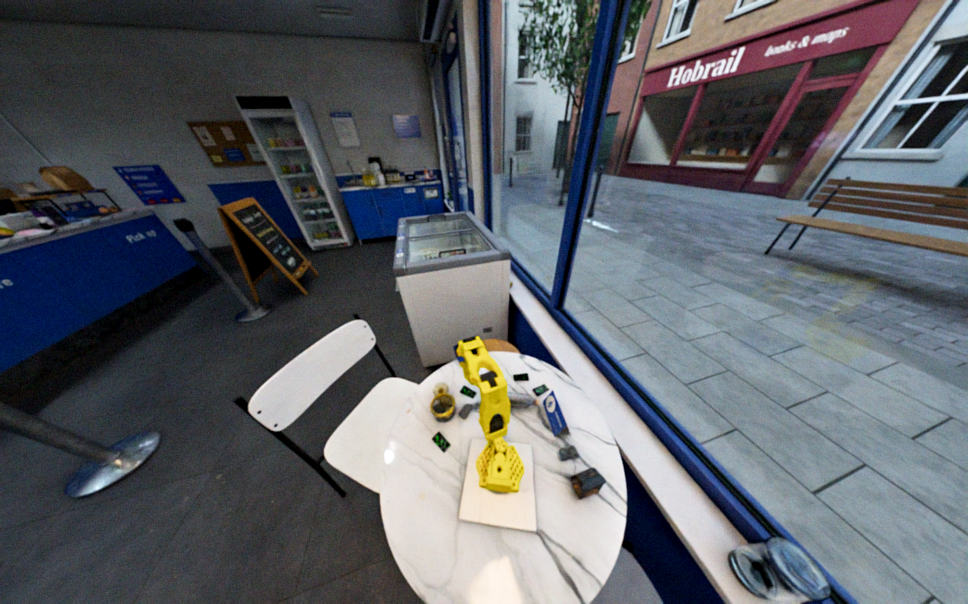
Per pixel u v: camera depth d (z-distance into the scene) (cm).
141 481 116.8
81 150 289.7
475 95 170.9
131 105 281.2
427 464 54.2
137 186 319.9
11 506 110.2
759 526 53.4
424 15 179.0
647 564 76.8
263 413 65.6
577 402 65.6
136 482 116.5
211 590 86.6
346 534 97.9
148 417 145.7
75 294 198.7
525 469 51.7
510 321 175.0
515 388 70.1
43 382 172.2
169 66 273.1
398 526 45.5
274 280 287.5
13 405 156.6
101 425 142.4
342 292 265.7
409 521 46.0
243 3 223.2
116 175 309.4
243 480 115.5
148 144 302.1
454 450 56.5
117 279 227.1
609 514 45.8
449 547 42.8
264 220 244.9
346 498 108.0
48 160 287.0
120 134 291.2
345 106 333.1
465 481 50.2
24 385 167.1
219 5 224.6
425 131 374.9
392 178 356.4
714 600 55.8
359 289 270.0
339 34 290.5
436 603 37.6
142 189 322.8
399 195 368.4
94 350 199.4
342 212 376.5
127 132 291.8
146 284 249.3
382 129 358.6
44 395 162.4
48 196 207.4
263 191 360.7
